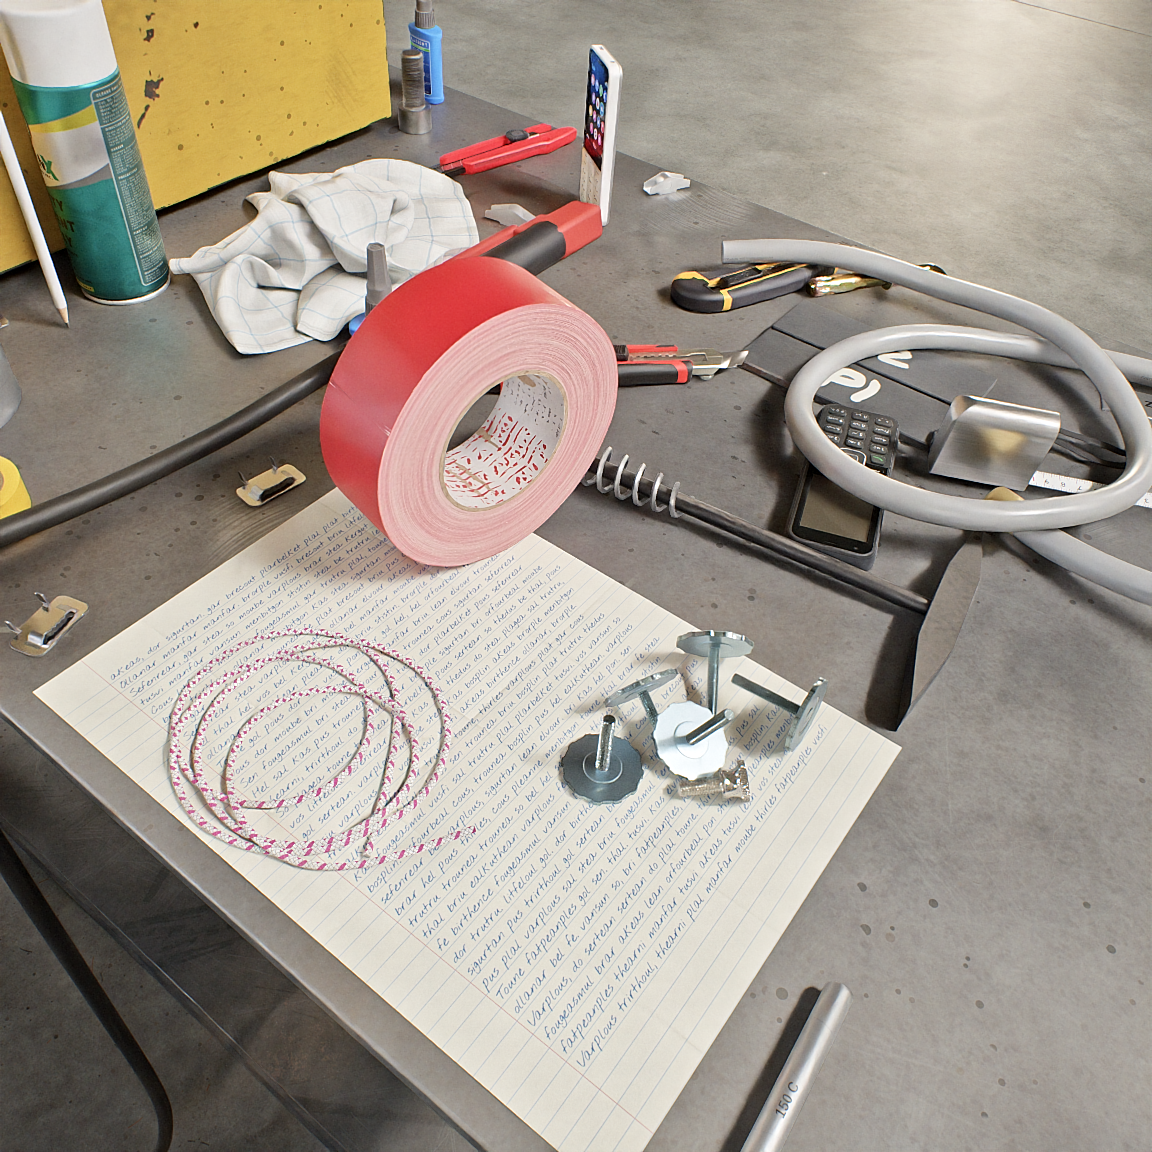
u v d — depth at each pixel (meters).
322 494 0.579
